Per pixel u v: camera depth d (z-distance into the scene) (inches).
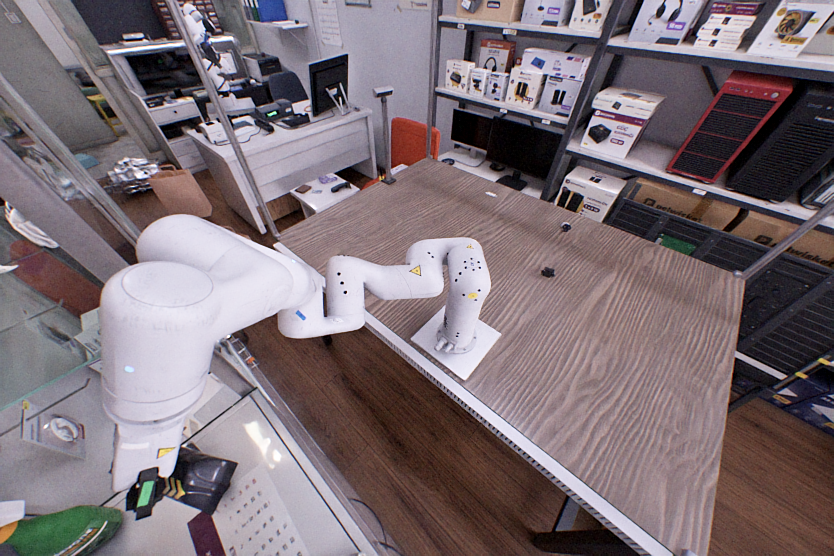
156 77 117.71
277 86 120.01
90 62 114.68
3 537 15.41
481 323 36.39
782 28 39.09
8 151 11.23
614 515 24.01
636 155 60.12
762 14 47.68
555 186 82.23
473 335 34.73
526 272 43.12
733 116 45.45
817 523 50.92
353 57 111.75
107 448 30.90
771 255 38.90
